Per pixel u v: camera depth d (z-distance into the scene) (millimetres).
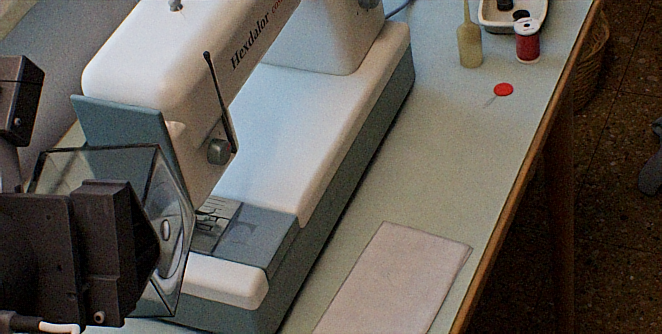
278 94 1227
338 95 1211
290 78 1243
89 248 615
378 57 1245
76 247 598
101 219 609
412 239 1172
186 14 999
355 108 1194
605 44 2307
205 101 979
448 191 1214
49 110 1374
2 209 600
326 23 1186
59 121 1395
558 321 1842
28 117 608
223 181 1146
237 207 1117
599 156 2283
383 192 1227
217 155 997
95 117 967
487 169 1228
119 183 617
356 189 1236
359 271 1153
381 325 1101
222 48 990
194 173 990
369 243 1178
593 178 2244
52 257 598
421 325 1094
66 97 1400
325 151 1154
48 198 590
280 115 1203
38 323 560
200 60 967
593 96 2406
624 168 2250
